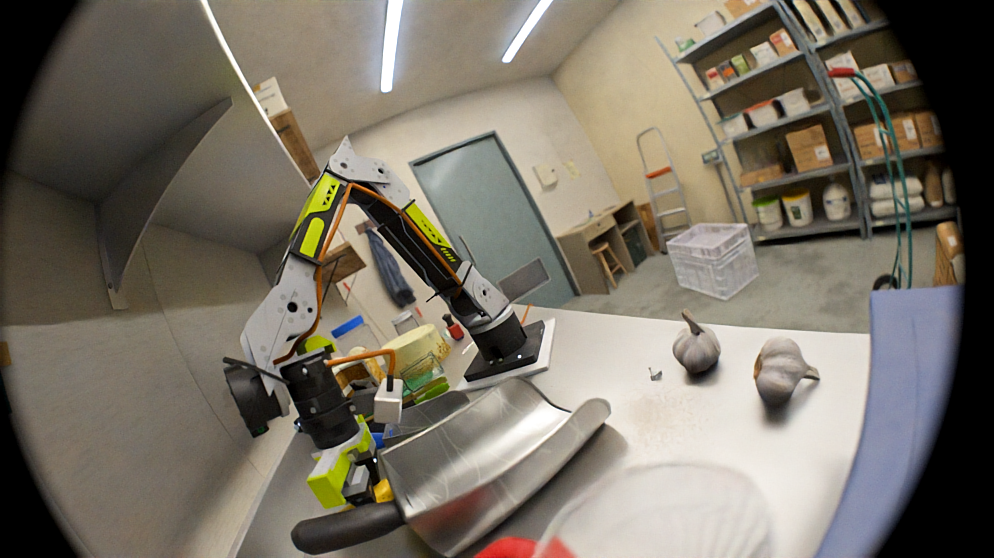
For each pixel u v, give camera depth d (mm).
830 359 125
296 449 385
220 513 165
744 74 1149
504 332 503
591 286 3047
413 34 1613
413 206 437
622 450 222
